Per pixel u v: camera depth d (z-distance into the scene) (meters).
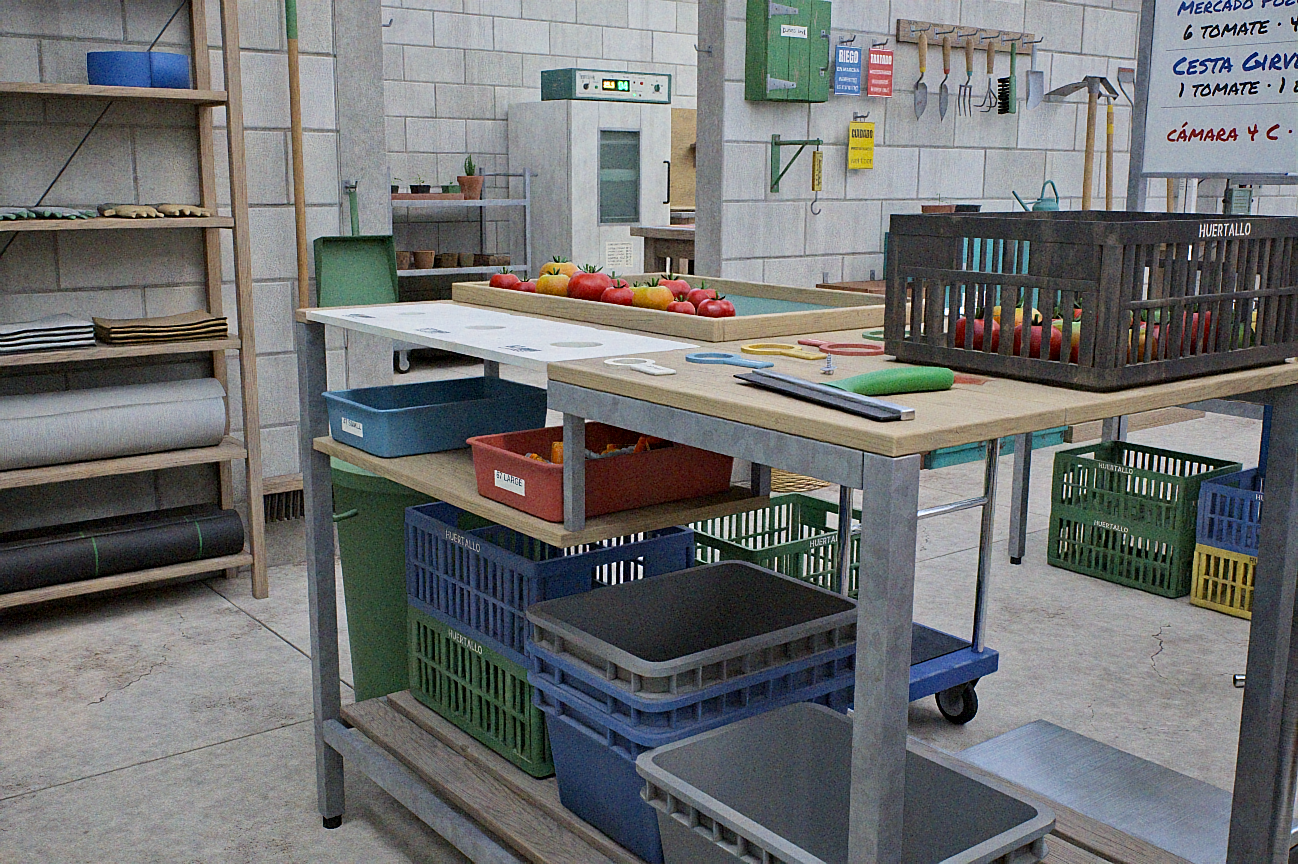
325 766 2.189
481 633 1.994
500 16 7.816
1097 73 5.656
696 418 1.303
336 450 2.012
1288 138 3.462
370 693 2.529
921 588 3.535
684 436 1.321
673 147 8.731
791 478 4.729
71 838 2.182
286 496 3.620
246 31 3.402
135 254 3.322
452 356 7.909
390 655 2.471
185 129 3.350
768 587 1.960
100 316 3.293
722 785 1.620
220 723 2.640
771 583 1.955
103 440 3.137
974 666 2.565
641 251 7.839
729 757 1.625
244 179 3.204
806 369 1.464
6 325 3.114
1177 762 2.496
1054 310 1.550
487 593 1.974
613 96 7.532
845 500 2.273
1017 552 3.742
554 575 1.875
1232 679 2.910
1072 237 1.313
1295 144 3.449
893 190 4.990
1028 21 5.319
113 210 3.137
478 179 7.566
